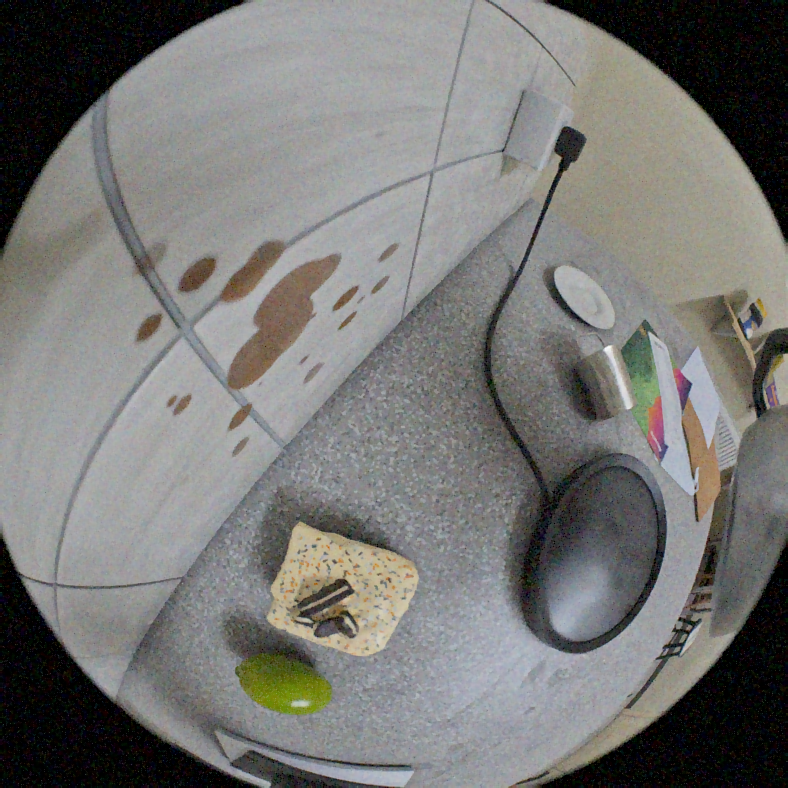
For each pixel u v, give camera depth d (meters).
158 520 0.101
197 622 0.138
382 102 0.066
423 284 0.253
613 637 0.135
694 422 0.268
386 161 0.098
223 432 0.125
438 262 0.248
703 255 0.387
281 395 0.158
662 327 0.351
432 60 0.055
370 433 0.225
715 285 0.404
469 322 0.281
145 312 0.056
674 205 0.370
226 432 0.128
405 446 0.224
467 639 0.162
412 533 0.197
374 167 0.096
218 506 0.158
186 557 0.144
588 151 0.462
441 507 0.207
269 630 0.150
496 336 0.278
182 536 0.130
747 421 0.462
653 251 0.549
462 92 0.086
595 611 0.156
